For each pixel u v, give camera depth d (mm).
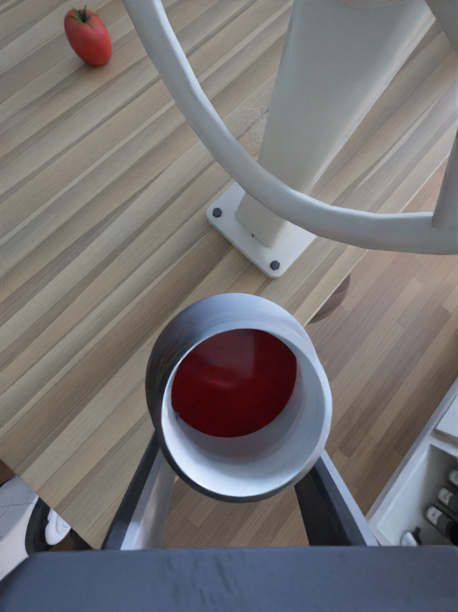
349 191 354
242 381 109
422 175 370
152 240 315
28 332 285
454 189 82
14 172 310
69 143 322
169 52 128
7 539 401
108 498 270
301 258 332
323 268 333
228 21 373
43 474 267
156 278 309
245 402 108
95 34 303
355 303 1294
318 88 132
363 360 1255
